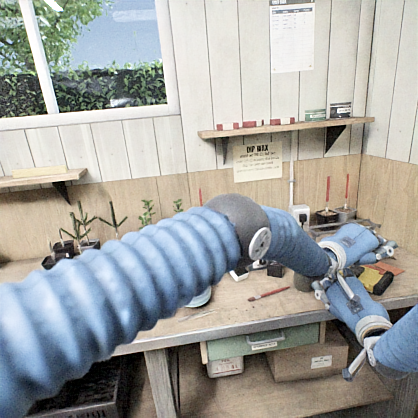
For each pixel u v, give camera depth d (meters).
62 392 1.322
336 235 0.837
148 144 1.401
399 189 1.328
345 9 1.323
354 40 1.371
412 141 1.225
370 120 1.302
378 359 0.624
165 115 1.366
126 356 1.489
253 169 1.506
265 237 0.383
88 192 1.438
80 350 0.224
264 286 1.097
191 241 0.312
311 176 1.568
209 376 1.461
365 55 1.400
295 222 0.492
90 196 1.446
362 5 1.326
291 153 1.488
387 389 1.336
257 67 1.353
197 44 1.289
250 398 1.351
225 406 1.325
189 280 0.298
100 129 1.351
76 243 1.517
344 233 0.838
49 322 0.218
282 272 1.141
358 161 1.576
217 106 1.386
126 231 1.531
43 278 0.236
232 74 1.348
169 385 1.039
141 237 0.297
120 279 0.255
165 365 1.006
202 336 0.909
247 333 0.929
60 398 1.333
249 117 1.423
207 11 1.252
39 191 1.406
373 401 1.296
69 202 1.430
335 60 1.389
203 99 1.368
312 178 1.573
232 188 1.531
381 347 0.602
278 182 1.554
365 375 1.412
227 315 0.961
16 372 0.198
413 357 0.507
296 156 1.520
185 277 0.297
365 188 1.567
